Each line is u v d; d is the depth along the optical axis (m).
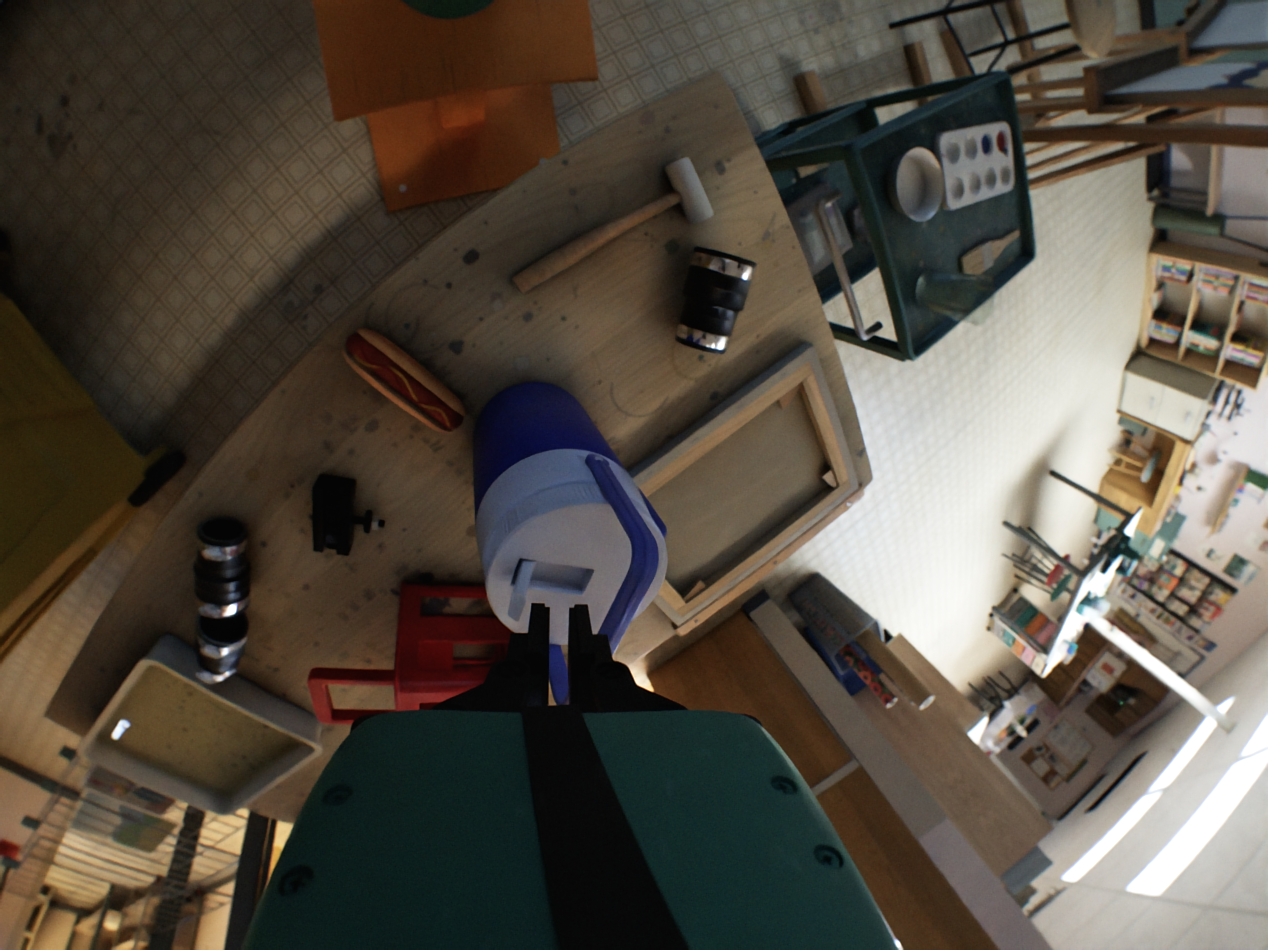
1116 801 3.065
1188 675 3.649
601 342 0.496
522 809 0.063
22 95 0.368
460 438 0.491
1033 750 6.197
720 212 0.465
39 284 0.575
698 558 0.708
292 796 0.679
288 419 0.407
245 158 0.699
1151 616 4.024
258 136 0.687
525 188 0.389
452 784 0.066
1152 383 2.457
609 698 0.114
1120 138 0.456
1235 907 0.632
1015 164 0.574
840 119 0.781
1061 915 1.815
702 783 0.074
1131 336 2.507
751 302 0.533
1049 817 5.293
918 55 1.018
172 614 0.438
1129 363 2.662
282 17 0.571
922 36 1.027
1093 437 2.945
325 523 0.456
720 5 0.861
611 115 0.952
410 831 0.054
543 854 0.054
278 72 0.633
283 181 0.762
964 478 2.292
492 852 0.053
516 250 0.417
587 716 0.095
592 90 0.905
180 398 0.874
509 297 0.438
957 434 2.068
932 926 0.855
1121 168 1.633
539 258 0.429
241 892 0.628
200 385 0.886
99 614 0.982
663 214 0.447
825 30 0.959
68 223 0.558
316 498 0.427
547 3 0.389
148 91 0.520
